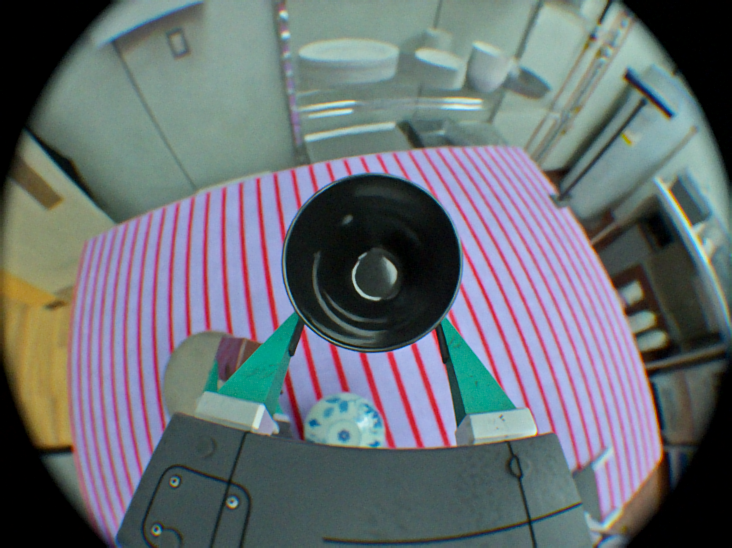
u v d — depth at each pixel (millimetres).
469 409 78
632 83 300
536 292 568
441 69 602
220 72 676
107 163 734
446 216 107
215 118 841
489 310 540
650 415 421
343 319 146
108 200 891
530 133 1443
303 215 114
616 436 406
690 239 768
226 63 654
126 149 740
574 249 641
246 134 977
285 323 119
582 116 1320
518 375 480
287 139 1086
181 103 710
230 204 613
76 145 568
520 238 634
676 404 867
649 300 1535
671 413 895
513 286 570
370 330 138
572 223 687
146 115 671
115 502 267
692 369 779
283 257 110
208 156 993
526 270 592
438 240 127
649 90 271
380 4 607
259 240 573
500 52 620
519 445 51
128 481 302
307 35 665
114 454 321
